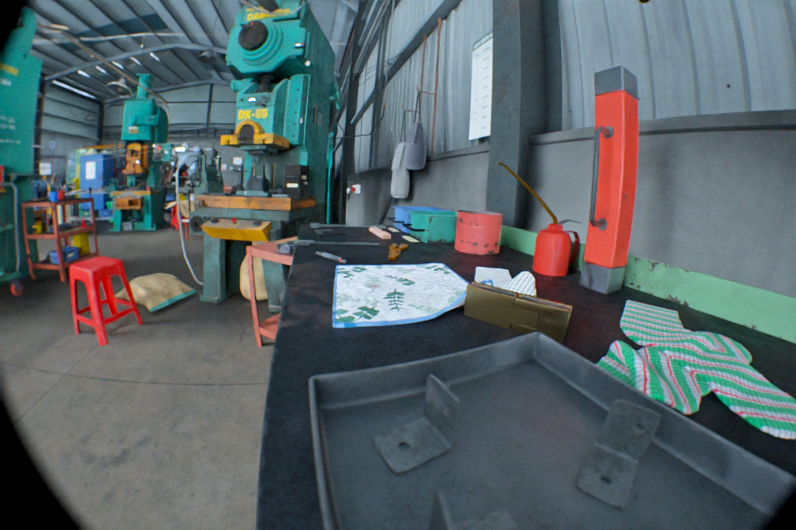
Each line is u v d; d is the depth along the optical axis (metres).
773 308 0.204
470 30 1.346
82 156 3.816
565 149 0.733
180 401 0.832
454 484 0.108
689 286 0.331
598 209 0.418
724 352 0.183
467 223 0.678
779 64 0.260
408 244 0.747
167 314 1.486
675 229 0.450
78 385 0.634
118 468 0.429
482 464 0.121
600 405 0.159
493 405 0.170
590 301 0.376
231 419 0.837
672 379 0.170
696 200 0.405
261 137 1.789
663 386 0.147
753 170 0.295
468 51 1.376
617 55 0.631
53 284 1.308
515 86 0.761
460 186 1.304
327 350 0.233
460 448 0.133
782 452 0.066
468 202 1.238
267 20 1.659
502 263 0.595
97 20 3.797
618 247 0.395
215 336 1.390
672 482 0.084
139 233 3.716
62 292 1.259
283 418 0.145
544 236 0.517
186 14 5.221
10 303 0.811
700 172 0.394
